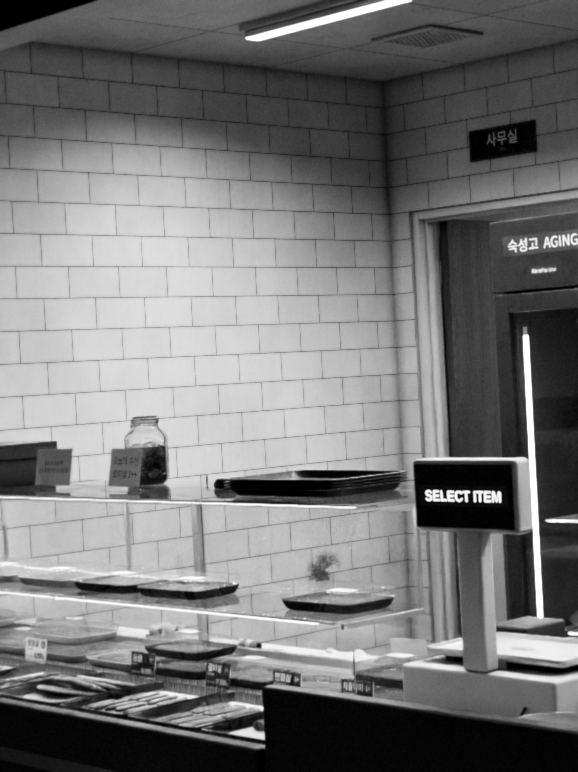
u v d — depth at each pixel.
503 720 2.778
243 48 5.625
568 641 3.400
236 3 4.935
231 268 5.878
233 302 5.880
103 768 3.557
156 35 5.335
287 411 6.041
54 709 3.704
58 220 5.382
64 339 5.385
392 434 6.411
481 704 3.238
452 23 5.395
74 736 3.626
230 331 5.867
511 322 5.154
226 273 5.862
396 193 6.405
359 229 6.320
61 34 5.242
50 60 5.379
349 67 6.088
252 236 5.950
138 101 5.618
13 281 5.259
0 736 3.829
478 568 3.228
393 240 6.427
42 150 5.348
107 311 5.505
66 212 5.404
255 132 5.974
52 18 3.599
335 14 4.958
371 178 6.373
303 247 6.119
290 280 6.070
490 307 6.542
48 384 5.338
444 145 6.223
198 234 5.780
